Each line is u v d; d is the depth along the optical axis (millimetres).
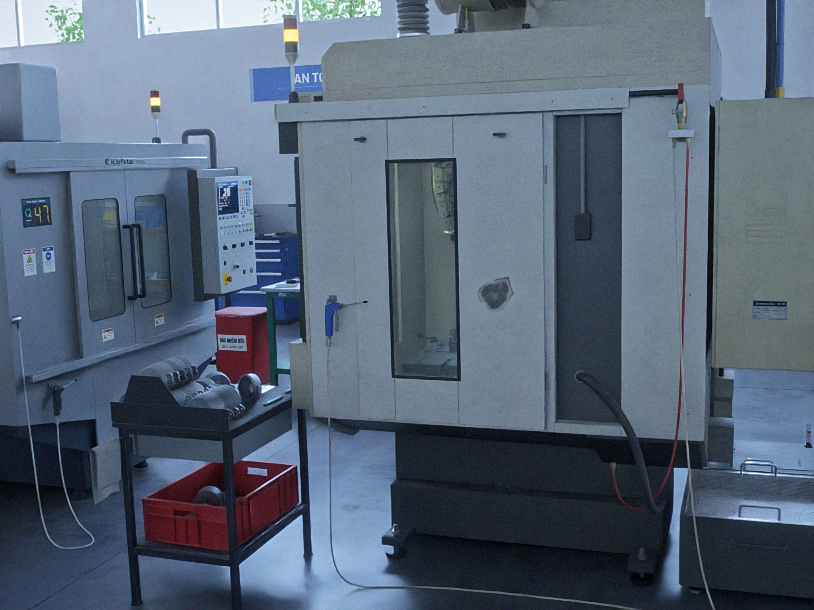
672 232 3604
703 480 4531
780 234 3478
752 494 4413
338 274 4065
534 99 3662
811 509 4216
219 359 8121
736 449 4839
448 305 5575
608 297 3766
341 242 4039
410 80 3979
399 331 5253
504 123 3725
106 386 5380
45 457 5452
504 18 4226
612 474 3979
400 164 5167
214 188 5869
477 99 3733
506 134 3729
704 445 3766
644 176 3608
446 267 5546
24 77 5420
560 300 3828
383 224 3944
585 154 3715
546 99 3648
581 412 3866
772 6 3494
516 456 4534
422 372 4507
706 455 3947
